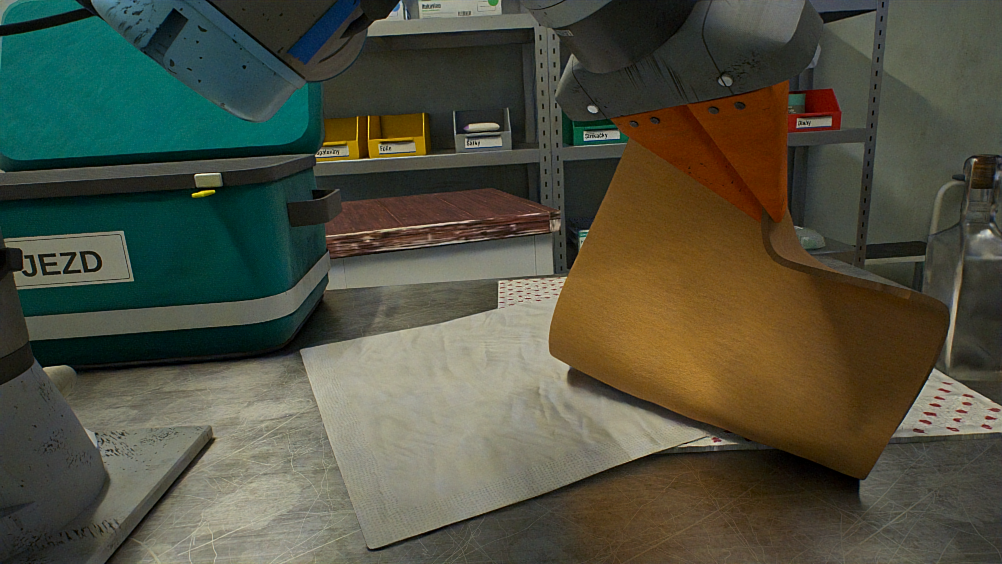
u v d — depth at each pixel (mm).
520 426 419
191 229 546
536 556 305
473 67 2213
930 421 399
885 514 321
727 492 346
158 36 178
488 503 346
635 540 312
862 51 2268
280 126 767
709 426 405
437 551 313
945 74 2304
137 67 774
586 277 422
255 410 481
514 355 535
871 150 1920
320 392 501
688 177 379
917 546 297
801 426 348
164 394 520
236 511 355
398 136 2149
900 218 2434
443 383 504
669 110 293
